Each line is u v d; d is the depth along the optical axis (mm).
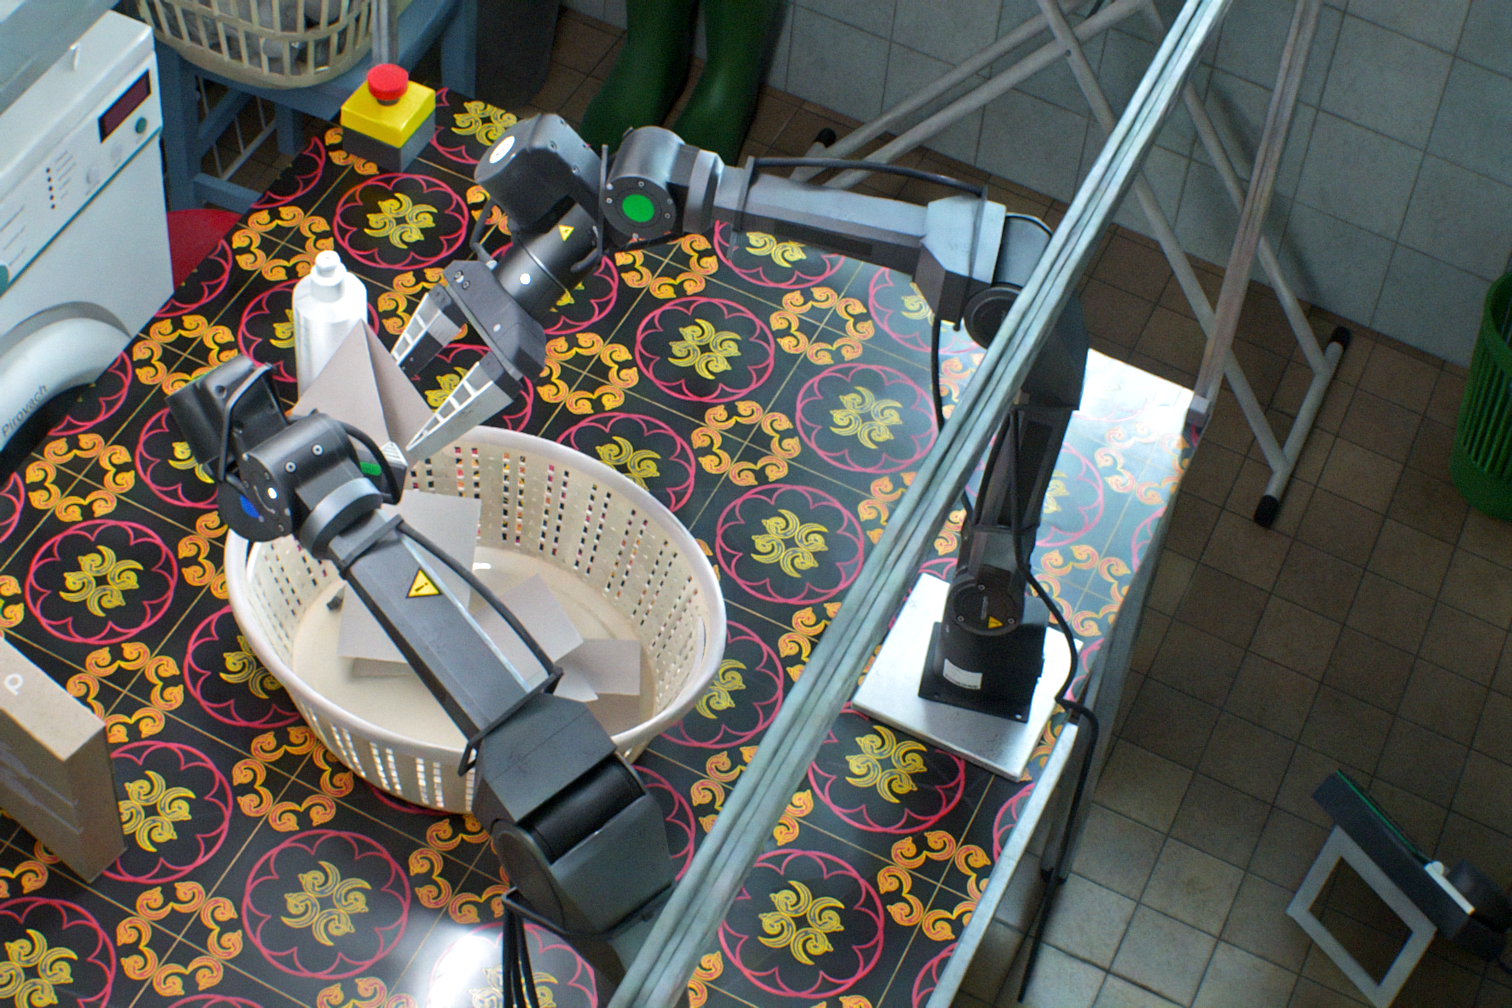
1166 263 3559
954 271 1771
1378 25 3199
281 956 1894
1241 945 2832
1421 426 3395
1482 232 3323
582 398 2295
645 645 2106
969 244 1791
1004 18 3465
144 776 1987
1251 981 2802
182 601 2104
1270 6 3257
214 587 2117
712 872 1075
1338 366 3455
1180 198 3522
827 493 2246
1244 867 2902
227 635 2086
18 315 2342
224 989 1870
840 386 2332
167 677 2052
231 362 1589
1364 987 2800
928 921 1966
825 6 3593
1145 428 2332
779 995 1912
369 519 1542
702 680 1953
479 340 2331
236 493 1614
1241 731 3031
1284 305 3365
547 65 3674
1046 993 2771
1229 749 3012
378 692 2059
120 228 2463
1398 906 2743
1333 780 2746
